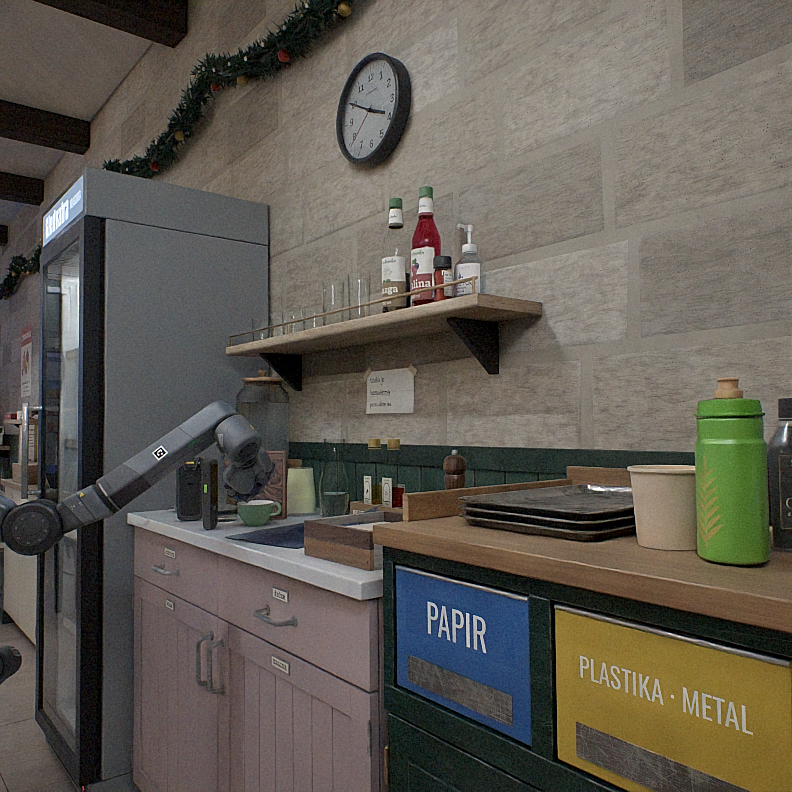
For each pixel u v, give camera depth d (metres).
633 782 0.743
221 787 1.575
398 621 1.062
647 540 0.862
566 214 1.447
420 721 1.012
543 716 0.835
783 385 1.106
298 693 1.329
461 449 1.667
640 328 1.309
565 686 0.815
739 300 1.163
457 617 0.960
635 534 0.970
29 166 5.096
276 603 1.390
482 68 1.646
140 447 2.141
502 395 1.577
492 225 1.612
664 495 0.843
